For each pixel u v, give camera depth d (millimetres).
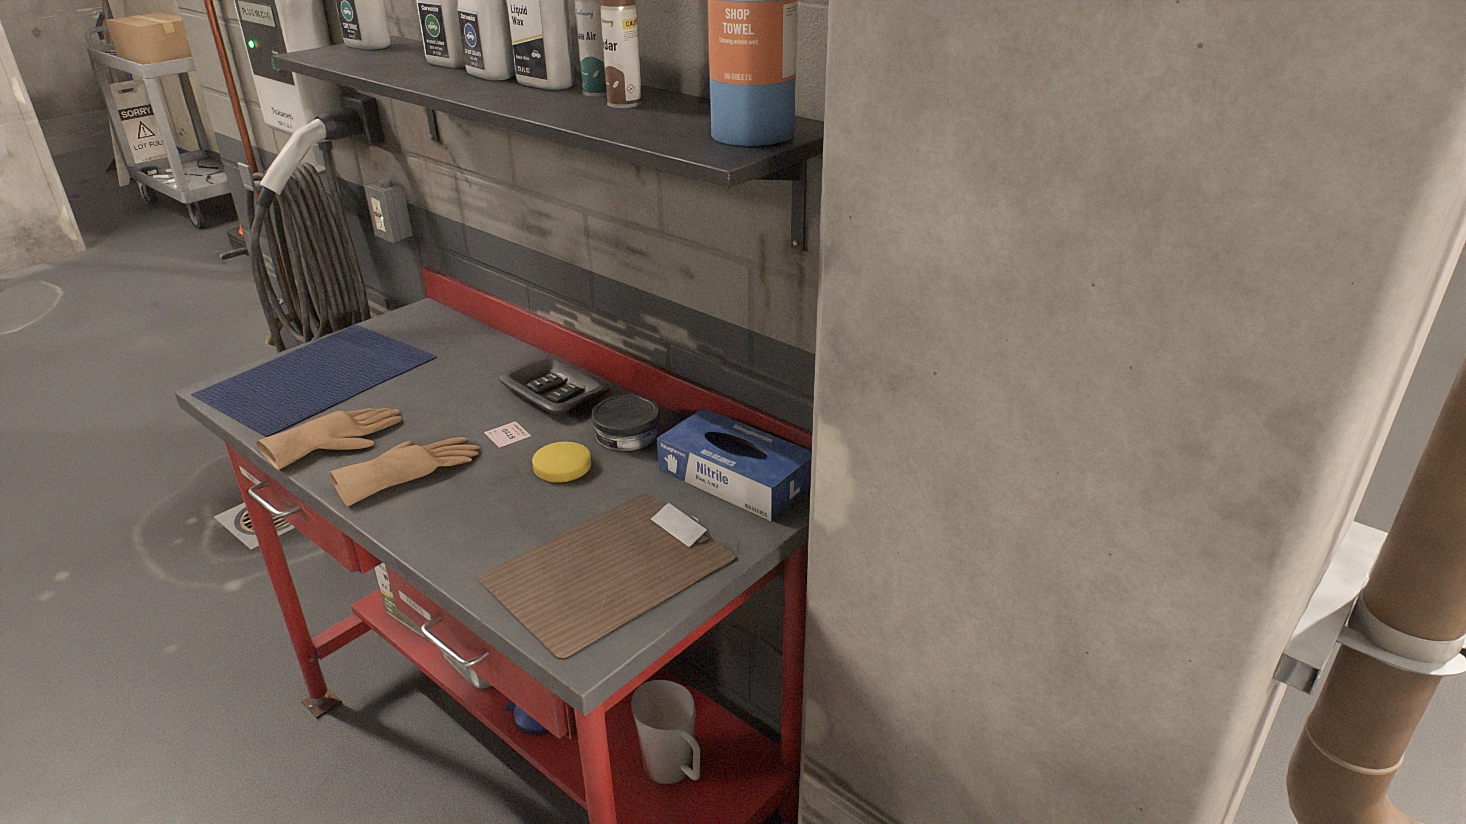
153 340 4108
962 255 1040
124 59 4878
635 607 1374
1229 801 1334
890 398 1187
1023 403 1063
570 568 1449
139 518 3038
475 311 2182
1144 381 960
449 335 2130
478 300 2154
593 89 1504
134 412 3597
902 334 1136
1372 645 1132
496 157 1922
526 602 1386
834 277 1170
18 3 6988
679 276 1703
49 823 2103
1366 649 1127
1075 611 1130
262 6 2088
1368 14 725
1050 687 1203
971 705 1310
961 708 1325
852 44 1026
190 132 6128
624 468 1679
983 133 968
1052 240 965
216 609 2677
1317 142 780
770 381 1655
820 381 1255
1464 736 2257
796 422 1653
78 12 7273
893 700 1415
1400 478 3141
